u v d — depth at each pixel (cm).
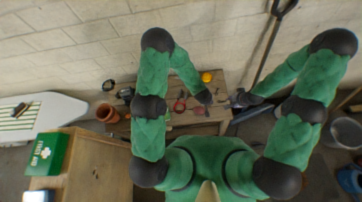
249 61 117.6
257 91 67.5
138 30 84.6
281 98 187.5
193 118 110.6
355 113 169.5
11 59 97.1
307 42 102.8
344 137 158.3
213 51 104.6
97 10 72.5
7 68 104.5
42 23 76.4
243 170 48.6
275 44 102.4
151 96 44.2
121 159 154.5
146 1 70.4
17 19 73.1
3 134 118.1
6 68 104.4
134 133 44.8
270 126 176.9
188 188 58.1
